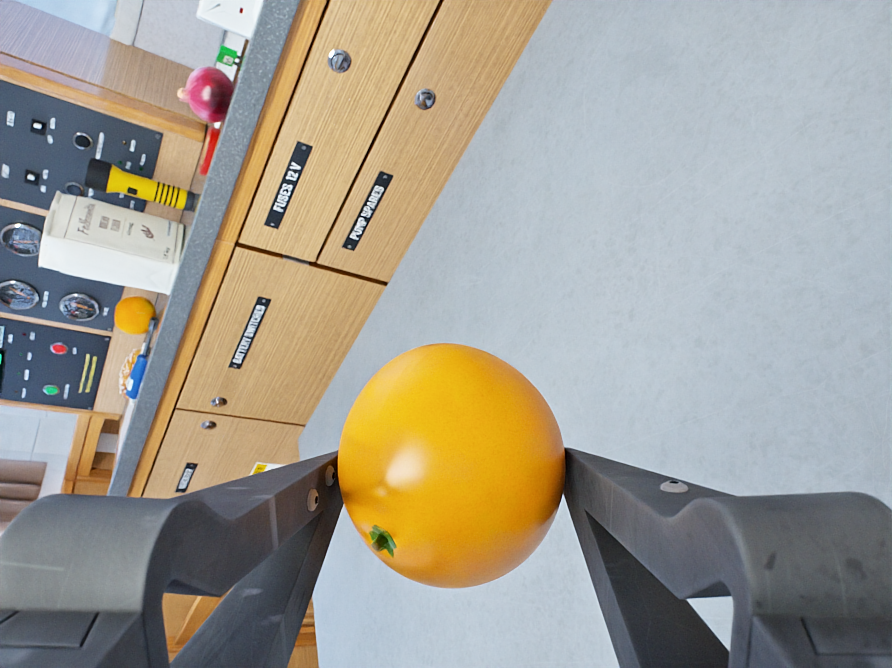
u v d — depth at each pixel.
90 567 0.069
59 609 0.068
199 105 0.771
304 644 1.994
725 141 0.326
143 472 1.207
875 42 0.268
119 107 0.995
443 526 0.111
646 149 0.375
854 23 0.277
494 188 0.520
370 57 0.739
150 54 1.168
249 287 0.944
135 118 1.013
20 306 1.216
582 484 0.124
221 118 0.792
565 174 0.440
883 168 0.255
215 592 0.083
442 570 0.115
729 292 0.306
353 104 0.776
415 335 0.593
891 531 0.066
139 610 0.067
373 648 0.544
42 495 1.954
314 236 0.904
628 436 0.344
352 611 0.593
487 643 0.413
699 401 0.309
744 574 0.065
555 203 0.443
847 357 0.253
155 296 1.280
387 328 0.652
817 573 0.064
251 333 1.009
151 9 1.126
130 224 0.994
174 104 1.079
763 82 0.313
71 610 0.068
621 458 0.345
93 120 1.001
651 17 0.394
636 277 0.362
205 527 0.080
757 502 0.071
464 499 0.110
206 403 1.107
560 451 0.126
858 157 0.264
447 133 0.834
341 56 0.726
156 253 0.985
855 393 0.247
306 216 0.877
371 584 0.571
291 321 1.013
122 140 1.035
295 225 0.883
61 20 1.095
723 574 0.069
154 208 1.139
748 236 0.303
